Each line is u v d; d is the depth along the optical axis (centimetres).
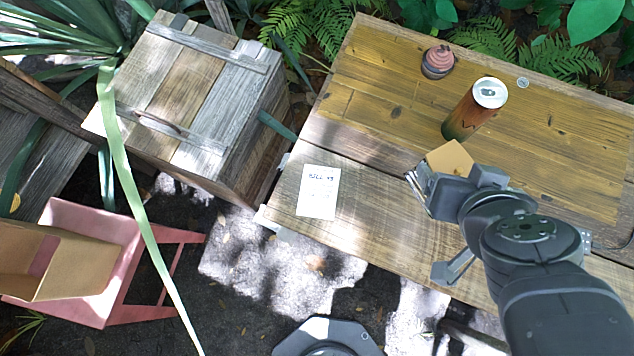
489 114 51.2
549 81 67.3
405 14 136.9
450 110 65.4
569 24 92.7
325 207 60.0
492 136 64.0
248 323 127.2
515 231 26.4
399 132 64.1
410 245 58.4
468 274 57.2
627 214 60.1
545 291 21.1
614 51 160.4
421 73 67.6
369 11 165.9
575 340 17.7
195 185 126.5
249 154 98.2
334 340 121.5
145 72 90.3
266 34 143.7
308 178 61.4
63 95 115.6
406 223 59.5
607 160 62.8
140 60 91.2
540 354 18.0
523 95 66.4
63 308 87.1
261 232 136.5
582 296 20.1
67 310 87.0
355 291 130.5
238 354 124.3
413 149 63.2
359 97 66.1
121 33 134.1
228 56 90.4
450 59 62.6
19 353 124.0
